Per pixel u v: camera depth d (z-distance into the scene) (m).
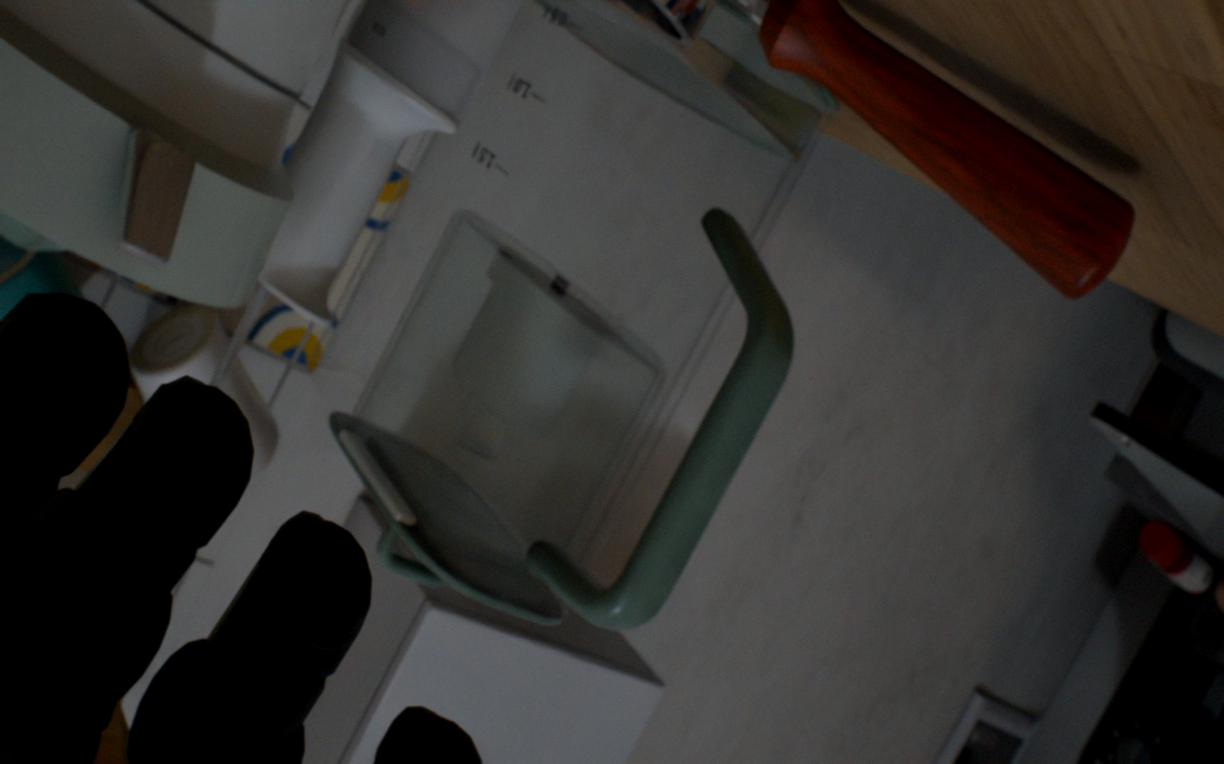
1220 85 0.255
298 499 0.932
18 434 0.105
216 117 0.386
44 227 0.354
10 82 0.347
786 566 1.327
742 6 0.377
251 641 0.125
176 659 0.129
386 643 0.879
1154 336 0.580
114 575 0.119
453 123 0.529
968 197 0.347
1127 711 1.480
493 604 0.502
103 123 0.355
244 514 0.910
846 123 0.550
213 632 0.129
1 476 0.105
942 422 1.401
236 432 0.126
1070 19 0.277
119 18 0.362
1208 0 0.235
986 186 0.342
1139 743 1.433
